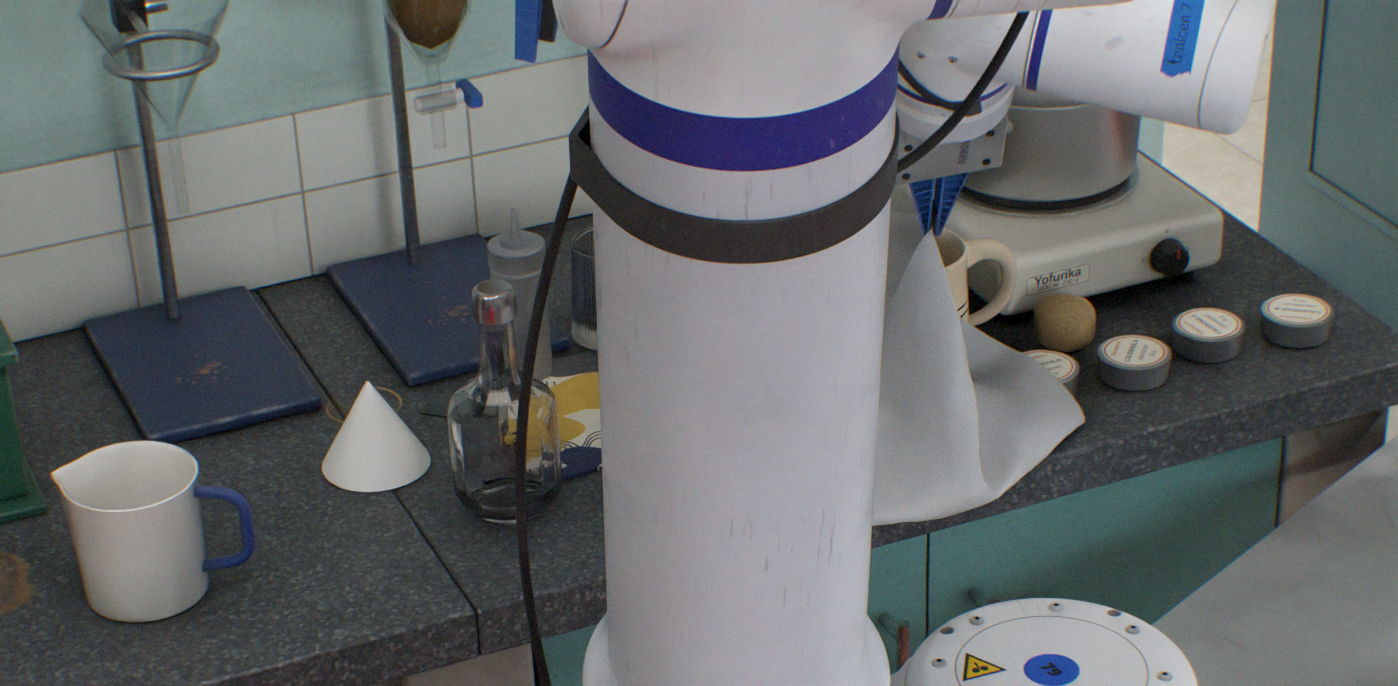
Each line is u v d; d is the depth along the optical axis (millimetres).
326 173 2358
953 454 2051
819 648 1358
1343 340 2237
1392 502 2168
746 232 1159
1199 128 1802
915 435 2074
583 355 2256
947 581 2161
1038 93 2276
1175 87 1769
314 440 2164
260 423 2190
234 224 2346
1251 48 1751
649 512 1297
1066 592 2218
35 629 1957
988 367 2186
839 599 1346
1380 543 2120
